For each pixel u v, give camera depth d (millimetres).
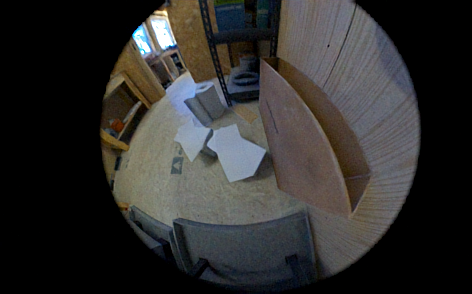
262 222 247
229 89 563
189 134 340
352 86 89
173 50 958
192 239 150
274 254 149
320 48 118
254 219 260
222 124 532
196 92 370
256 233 219
